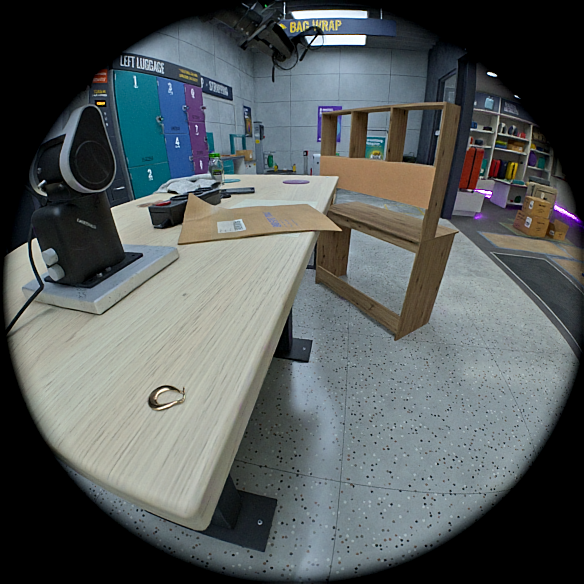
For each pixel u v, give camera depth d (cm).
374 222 154.4
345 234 216.2
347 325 173.3
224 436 14.3
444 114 96.6
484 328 168.1
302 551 70.7
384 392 126.5
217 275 31.5
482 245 310.9
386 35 295.3
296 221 50.5
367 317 181.1
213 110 439.6
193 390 16.9
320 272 214.1
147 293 27.8
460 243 314.9
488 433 103.3
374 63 525.8
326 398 124.1
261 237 43.7
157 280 30.4
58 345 20.1
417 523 75.9
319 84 571.9
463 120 339.2
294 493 87.4
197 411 15.5
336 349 153.5
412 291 143.0
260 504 82.8
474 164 398.0
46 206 23.5
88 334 21.5
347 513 81.1
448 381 130.7
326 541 73.4
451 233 139.2
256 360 19.5
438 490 85.2
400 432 107.6
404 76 526.8
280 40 45.0
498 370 135.1
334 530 76.4
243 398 16.8
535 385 123.1
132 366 18.5
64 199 23.2
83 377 17.3
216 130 461.2
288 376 136.0
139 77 197.4
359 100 573.5
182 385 17.2
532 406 112.0
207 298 26.9
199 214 53.3
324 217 53.9
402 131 125.6
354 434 107.7
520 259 274.1
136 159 217.1
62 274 25.1
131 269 29.3
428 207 117.0
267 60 562.9
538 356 141.8
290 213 56.0
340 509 82.3
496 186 551.5
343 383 131.9
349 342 158.8
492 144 606.7
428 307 164.1
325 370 139.5
